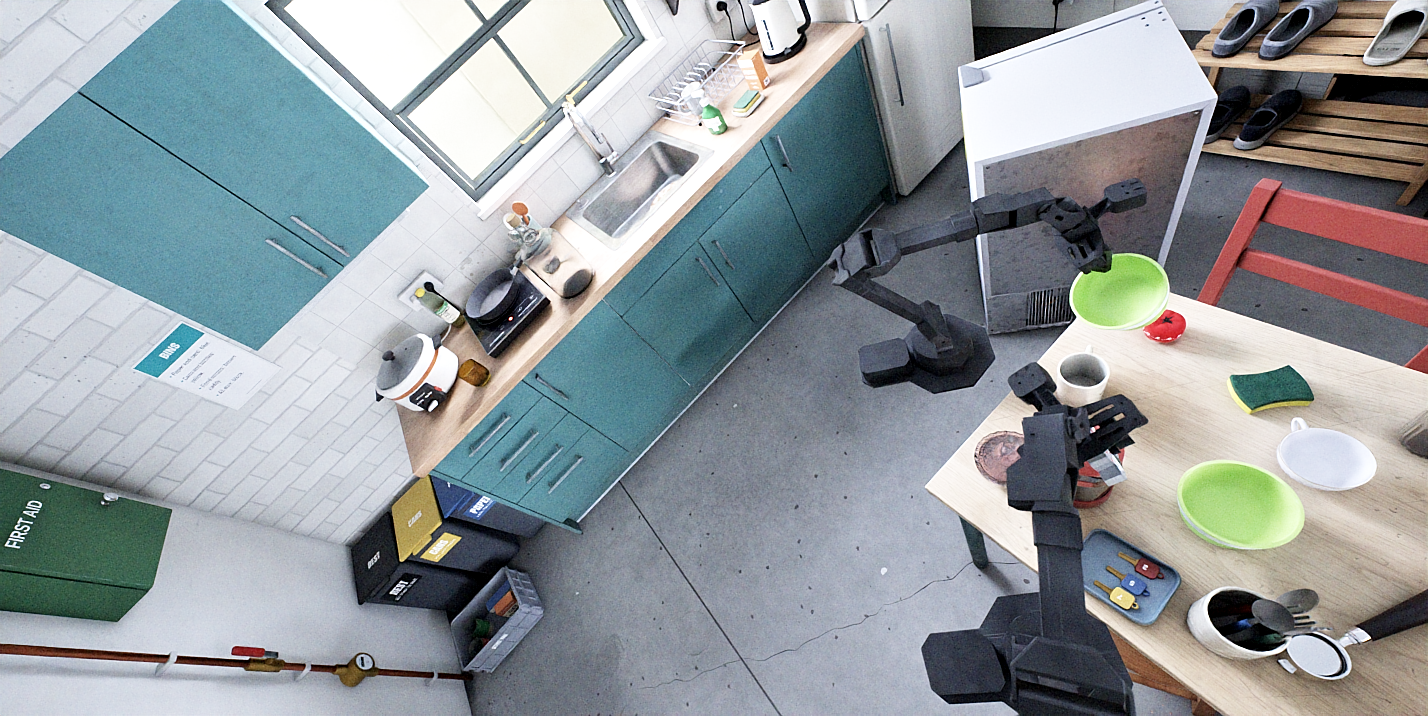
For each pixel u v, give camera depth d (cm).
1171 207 135.4
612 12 202.6
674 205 180.3
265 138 133.4
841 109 203.5
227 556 188.2
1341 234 94.2
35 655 125.0
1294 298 156.2
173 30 116.2
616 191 214.8
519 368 172.9
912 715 147.1
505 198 200.5
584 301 175.4
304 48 150.8
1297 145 169.7
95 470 170.8
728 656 179.2
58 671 129.2
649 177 219.8
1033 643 53.2
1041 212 84.2
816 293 247.4
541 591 231.8
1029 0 217.4
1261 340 93.9
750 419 227.2
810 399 218.0
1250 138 172.7
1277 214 100.2
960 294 210.5
